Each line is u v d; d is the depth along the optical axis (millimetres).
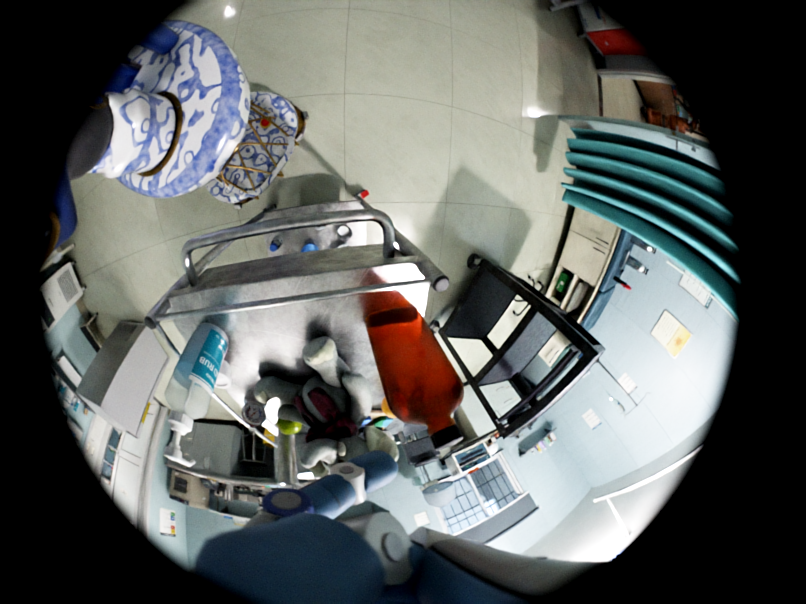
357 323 320
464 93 791
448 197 1135
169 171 176
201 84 122
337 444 261
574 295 1624
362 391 311
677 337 549
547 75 711
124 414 373
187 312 180
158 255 737
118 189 394
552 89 784
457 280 1502
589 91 763
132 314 782
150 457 699
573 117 796
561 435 1880
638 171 398
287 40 424
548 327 1046
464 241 1333
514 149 1043
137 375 634
